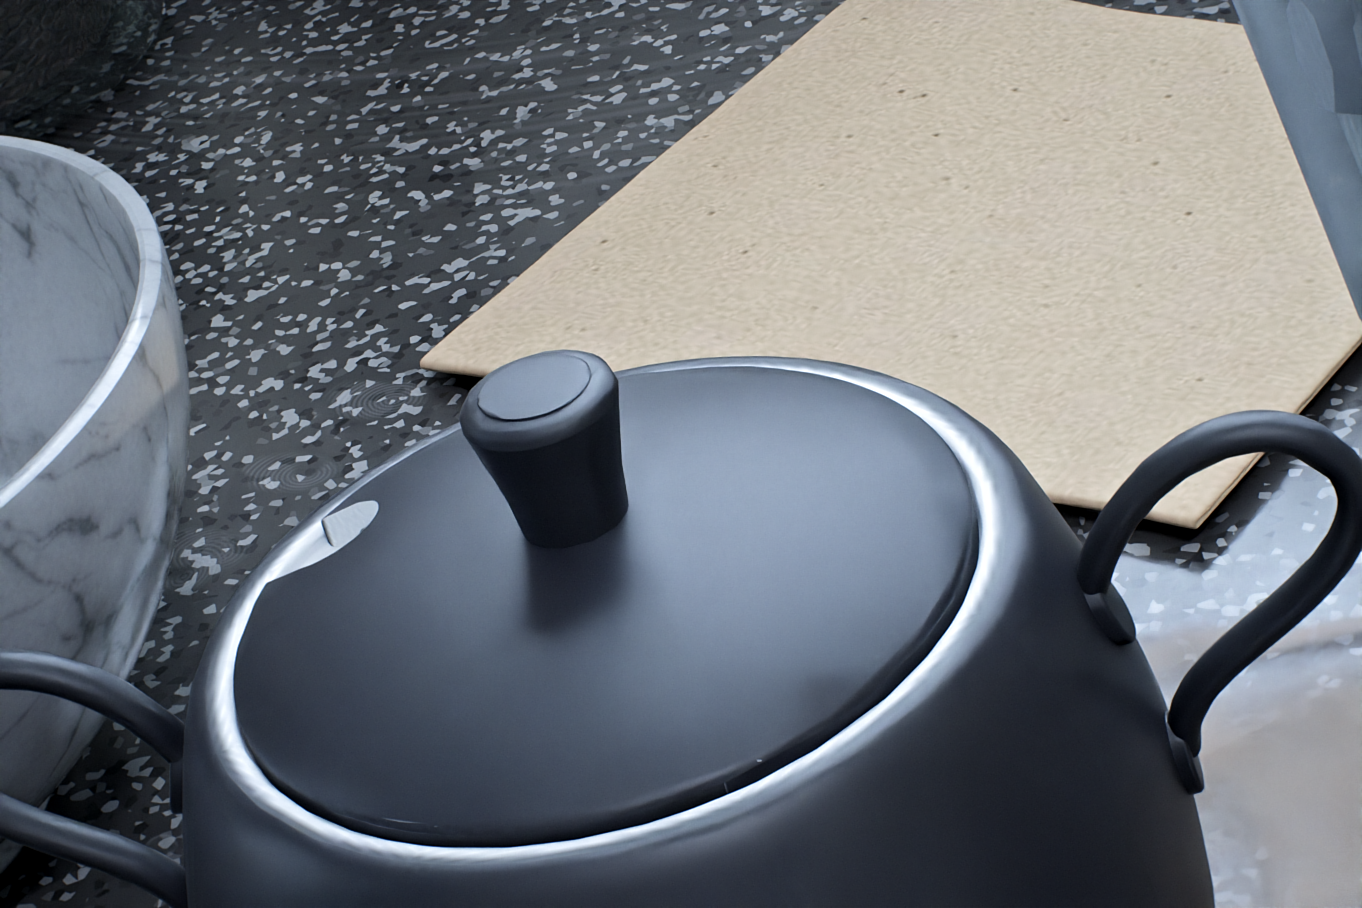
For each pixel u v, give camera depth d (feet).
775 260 1.640
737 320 1.604
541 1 1.983
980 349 1.543
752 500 1.052
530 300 1.666
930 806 0.986
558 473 1.029
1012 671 1.011
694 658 1.003
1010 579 1.030
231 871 1.035
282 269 1.791
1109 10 1.779
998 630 1.014
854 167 1.695
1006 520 1.053
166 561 1.354
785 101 1.768
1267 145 1.629
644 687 0.998
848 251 1.637
